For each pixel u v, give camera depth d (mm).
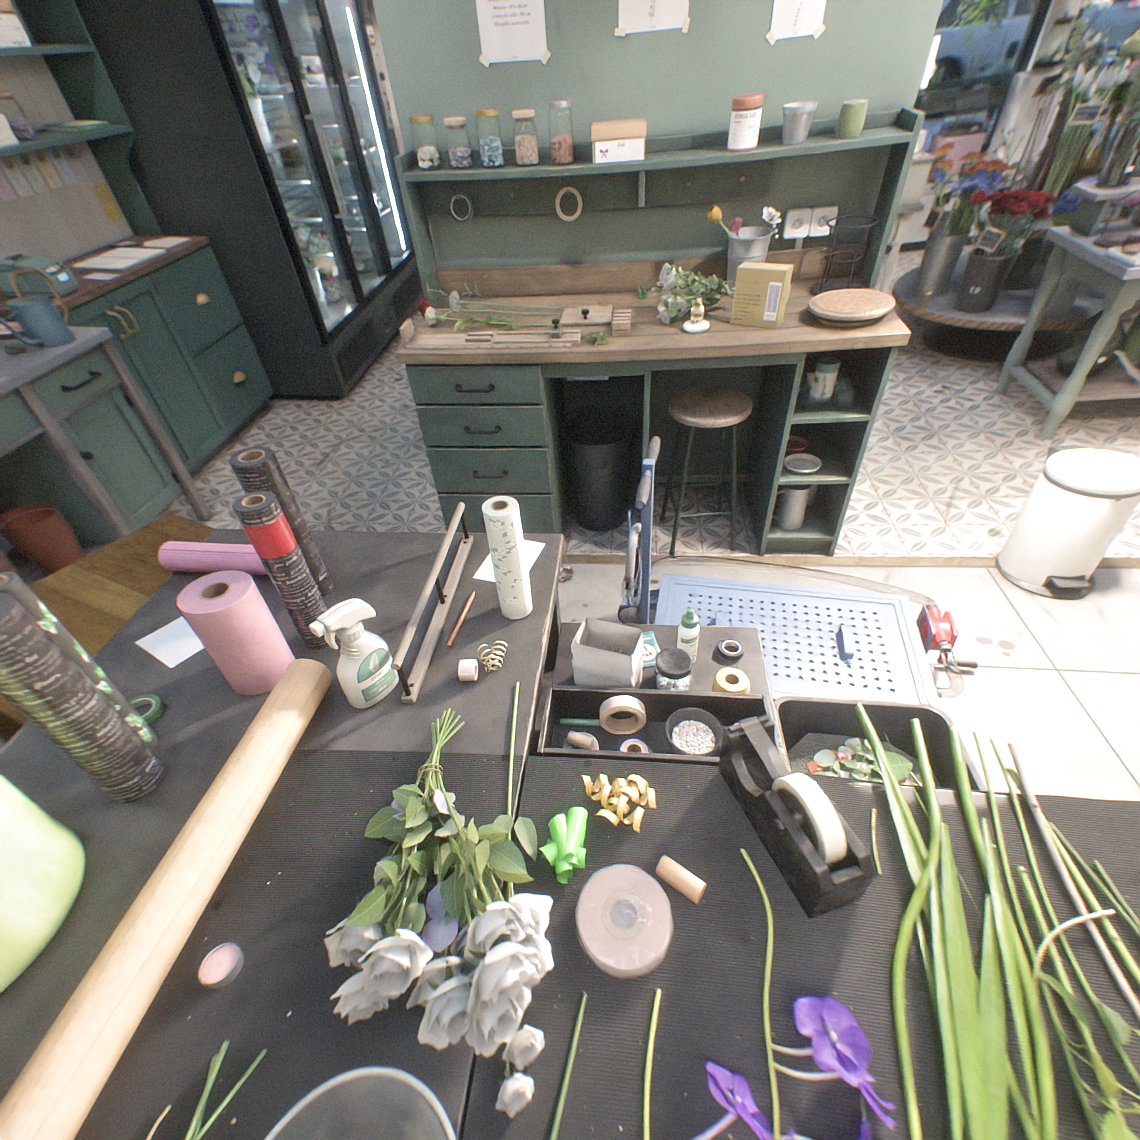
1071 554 2273
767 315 2111
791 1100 639
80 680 822
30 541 2411
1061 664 2129
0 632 733
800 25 2067
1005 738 1930
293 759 961
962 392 3594
